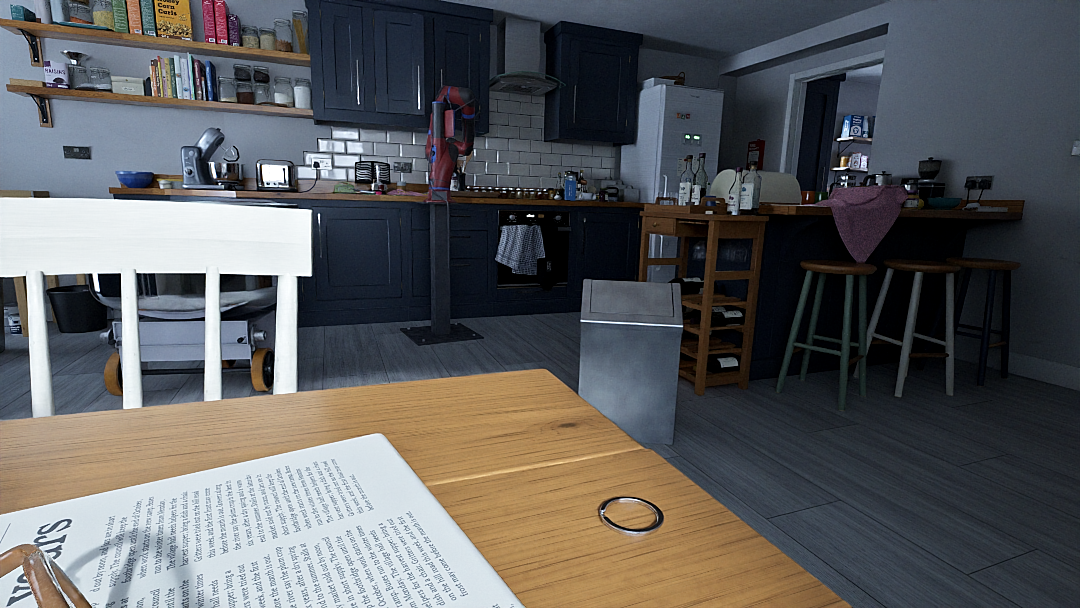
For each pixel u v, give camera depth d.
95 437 0.318
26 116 3.377
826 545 1.433
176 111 3.659
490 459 0.305
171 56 3.592
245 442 0.317
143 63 3.544
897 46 3.571
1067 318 2.806
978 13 3.123
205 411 0.360
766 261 2.682
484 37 4.001
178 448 0.307
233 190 3.612
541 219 4.133
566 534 0.238
